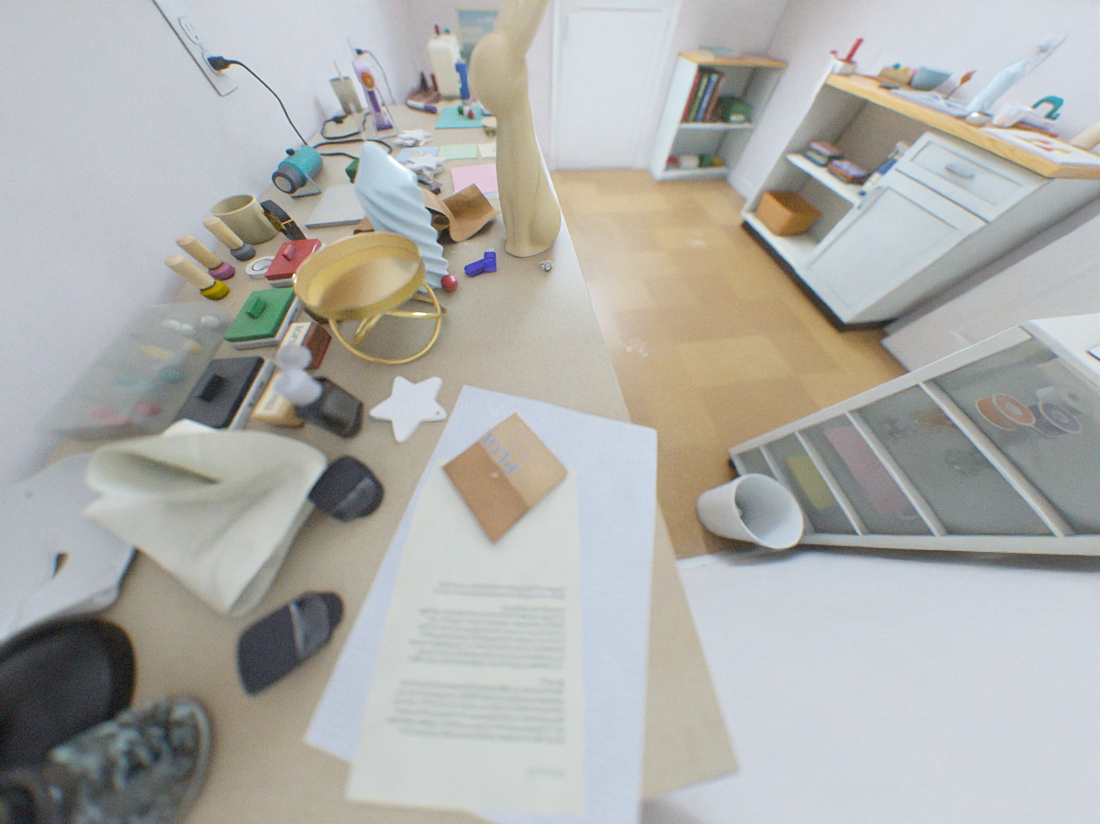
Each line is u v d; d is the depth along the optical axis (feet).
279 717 0.516
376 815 0.455
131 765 0.385
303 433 0.831
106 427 0.826
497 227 1.450
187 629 0.580
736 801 0.584
